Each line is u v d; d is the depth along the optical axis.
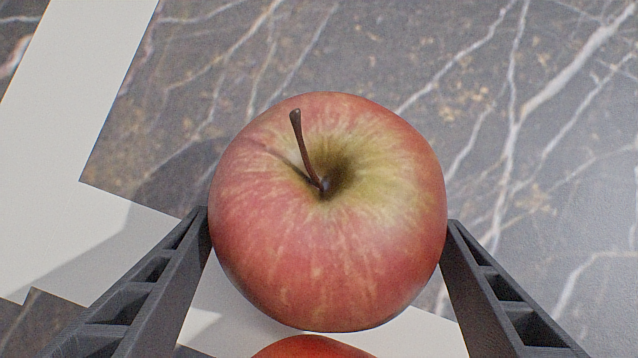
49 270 0.145
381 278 0.088
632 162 0.152
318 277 0.087
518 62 0.158
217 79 0.156
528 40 0.159
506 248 0.147
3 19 0.159
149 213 0.148
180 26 0.159
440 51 0.158
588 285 0.146
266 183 0.091
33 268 0.145
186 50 0.158
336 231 0.086
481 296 0.086
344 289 0.087
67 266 0.145
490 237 0.148
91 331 0.071
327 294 0.088
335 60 0.157
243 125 0.153
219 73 0.156
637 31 0.160
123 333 0.071
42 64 0.156
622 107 0.155
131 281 0.084
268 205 0.089
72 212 0.148
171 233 0.100
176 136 0.153
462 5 0.161
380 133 0.095
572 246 0.148
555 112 0.155
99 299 0.078
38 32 0.158
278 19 0.160
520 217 0.149
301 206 0.089
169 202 0.149
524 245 0.147
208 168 0.151
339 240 0.086
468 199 0.150
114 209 0.148
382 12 0.161
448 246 0.109
